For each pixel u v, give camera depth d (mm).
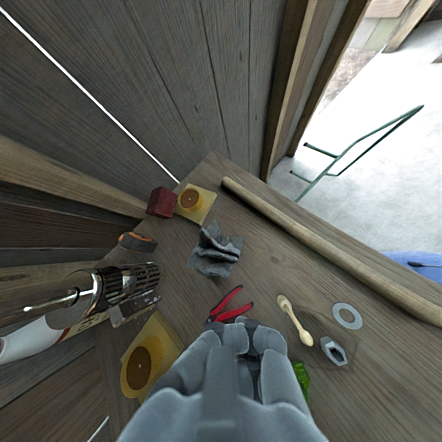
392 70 1219
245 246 285
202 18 299
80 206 348
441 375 191
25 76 216
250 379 118
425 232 881
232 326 132
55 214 329
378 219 945
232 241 292
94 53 235
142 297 314
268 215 269
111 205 331
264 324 240
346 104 1240
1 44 201
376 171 1031
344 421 197
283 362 105
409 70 1184
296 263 252
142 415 63
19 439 261
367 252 233
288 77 492
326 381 207
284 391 84
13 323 327
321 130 1233
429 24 1245
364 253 233
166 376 81
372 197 989
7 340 211
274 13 394
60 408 291
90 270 190
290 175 1189
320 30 558
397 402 192
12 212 290
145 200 464
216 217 323
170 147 401
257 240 283
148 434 57
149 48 266
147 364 239
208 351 103
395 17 1158
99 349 306
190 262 305
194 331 266
